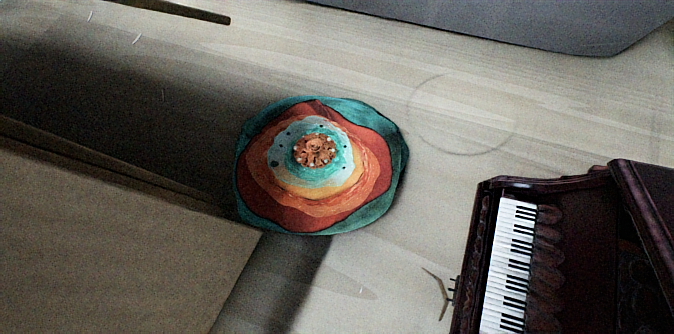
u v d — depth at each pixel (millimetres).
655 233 55
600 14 149
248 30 210
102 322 61
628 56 179
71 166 72
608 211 71
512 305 85
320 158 144
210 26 215
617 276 65
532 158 161
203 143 181
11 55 220
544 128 167
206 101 191
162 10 78
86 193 54
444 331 136
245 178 154
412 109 178
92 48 216
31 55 218
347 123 163
